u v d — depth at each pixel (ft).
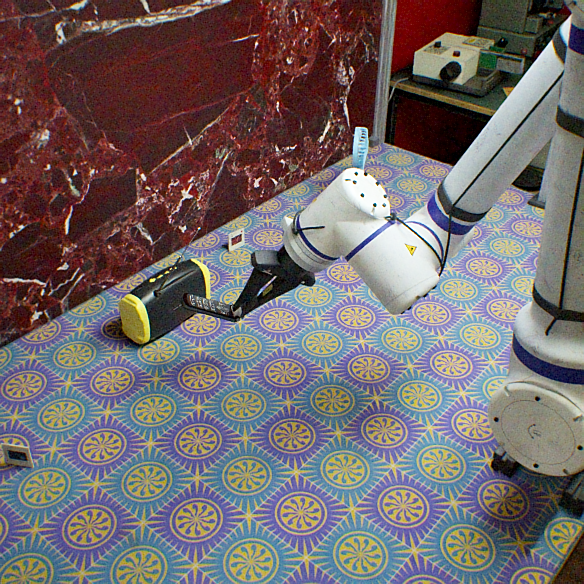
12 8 4.260
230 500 4.130
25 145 4.674
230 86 5.901
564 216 2.989
